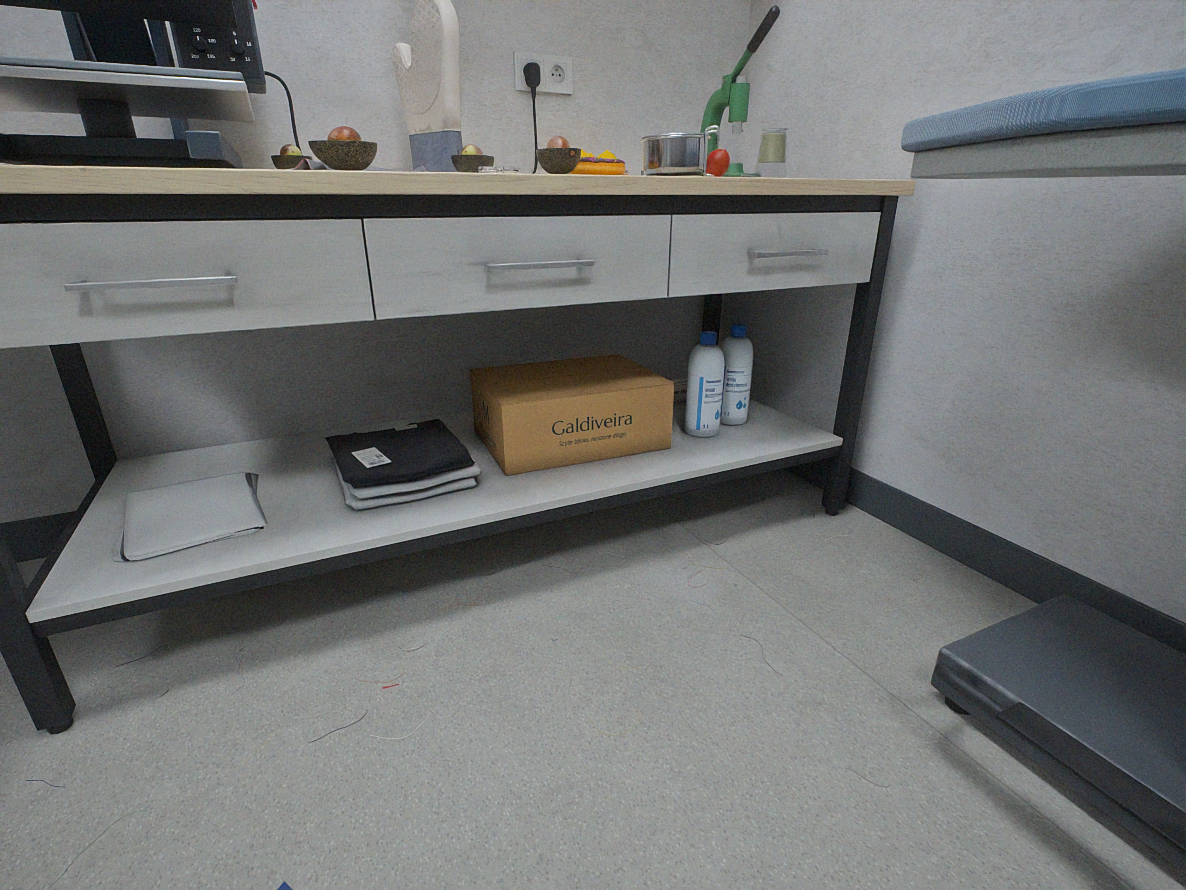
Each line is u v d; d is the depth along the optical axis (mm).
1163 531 1041
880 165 1408
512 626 1181
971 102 1206
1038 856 768
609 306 1817
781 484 1766
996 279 1219
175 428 1437
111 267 776
